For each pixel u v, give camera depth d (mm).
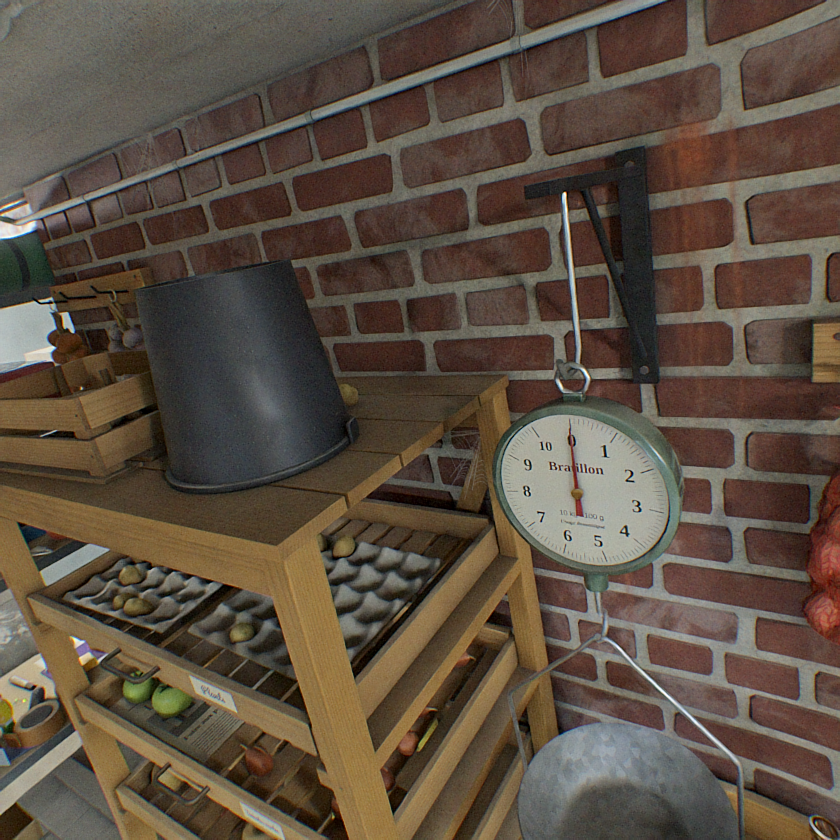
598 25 706
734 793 952
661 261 764
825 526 676
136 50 730
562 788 841
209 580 1048
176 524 624
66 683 1116
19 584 1047
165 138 1167
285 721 677
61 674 1108
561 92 756
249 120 1037
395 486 1171
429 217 916
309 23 763
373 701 726
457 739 896
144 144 1206
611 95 722
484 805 1053
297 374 693
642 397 840
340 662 618
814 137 634
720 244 717
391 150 914
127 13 625
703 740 990
